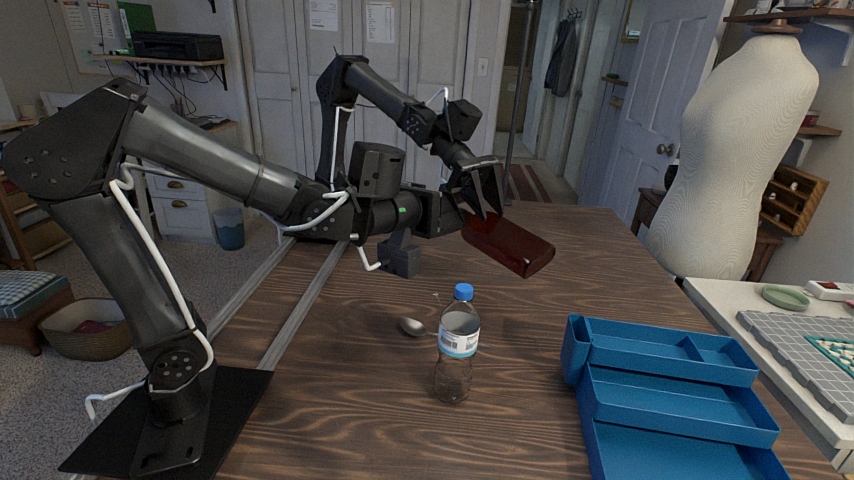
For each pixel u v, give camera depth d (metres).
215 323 0.753
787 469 0.577
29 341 1.694
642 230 2.243
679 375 0.615
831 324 0.917
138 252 0.446
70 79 2.780
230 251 2.669
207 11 2.583
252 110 2.870
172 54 2.365
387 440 0.580
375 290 0.918
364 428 0.595
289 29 2.637
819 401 0.725
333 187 1.059
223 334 0.758
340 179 0.542
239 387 0.616
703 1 1.851
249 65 2.743
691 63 1.916
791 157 1.504
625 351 0.612
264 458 0.545
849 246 1.266
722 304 0.998
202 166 0.431
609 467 0.557
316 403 0.630
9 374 1.665
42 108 2.393
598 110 3.485
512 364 0.733
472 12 2.503
